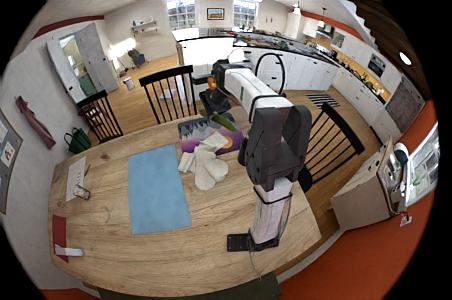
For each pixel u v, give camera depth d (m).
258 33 1.755
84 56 1.443
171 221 0.440
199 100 2.056
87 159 0.586
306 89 2.458
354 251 0.372
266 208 0.220
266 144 0.155
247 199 0.490
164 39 3.200
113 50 2.707
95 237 0.353
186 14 2.661
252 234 0.293
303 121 0.152
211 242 0.401
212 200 0.490
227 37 1.214
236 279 0.314
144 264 0.331
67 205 0.404
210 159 0.580
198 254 0.375
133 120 1.852
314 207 1.098
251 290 0.448
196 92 1.836
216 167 0.554
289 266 0.788
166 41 3.289
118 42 2.569
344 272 0.271
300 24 2.735
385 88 1.096
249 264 0.347
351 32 1.172
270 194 0.201
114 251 0.338
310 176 0.841
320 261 0.602
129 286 0.254
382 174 0.425
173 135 0.670
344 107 2.253
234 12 2.873
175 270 0.332
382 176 0.417
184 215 0.455
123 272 0.290
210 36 1.164
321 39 2.622
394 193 0.262
